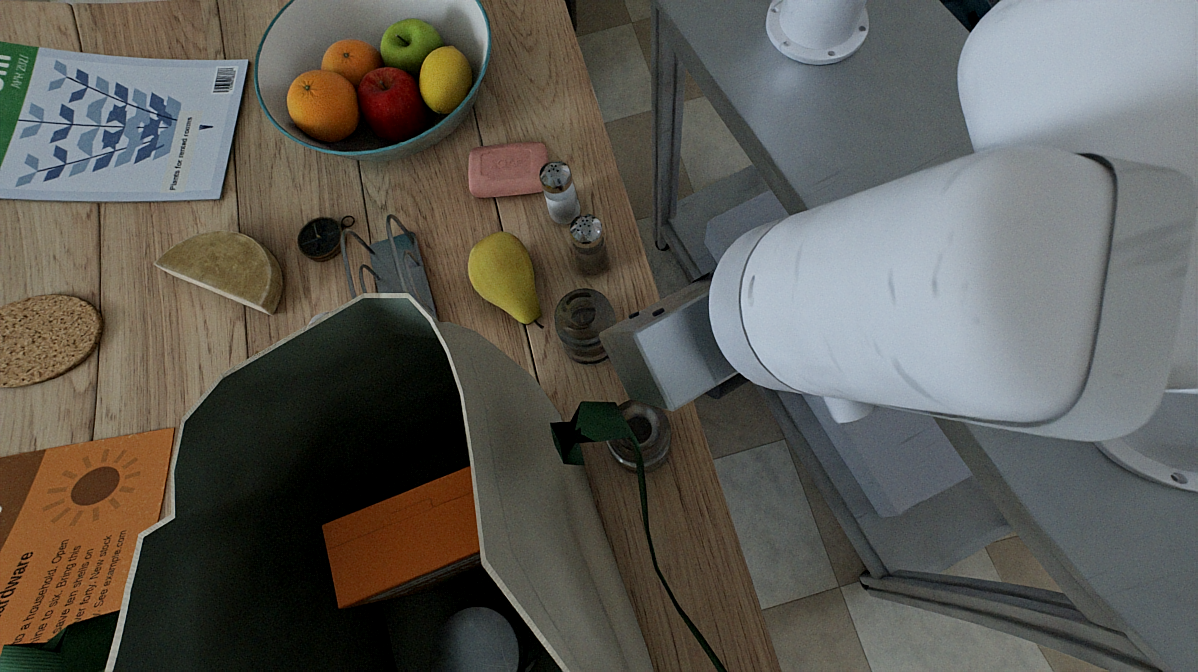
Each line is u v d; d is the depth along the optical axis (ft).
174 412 2.201
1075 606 2.162
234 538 1.297
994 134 0.686
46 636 1.993
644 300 2.241
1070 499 1.962
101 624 1.123
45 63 2.718
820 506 4.287
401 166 2.497
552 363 2.181
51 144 2.589
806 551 4.196
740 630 1.865
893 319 0.550
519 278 2.114
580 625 1.163
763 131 2.483
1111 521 1.940
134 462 2.145
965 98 0.723
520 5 2.748
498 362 1.341
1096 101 0.605
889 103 2.493
